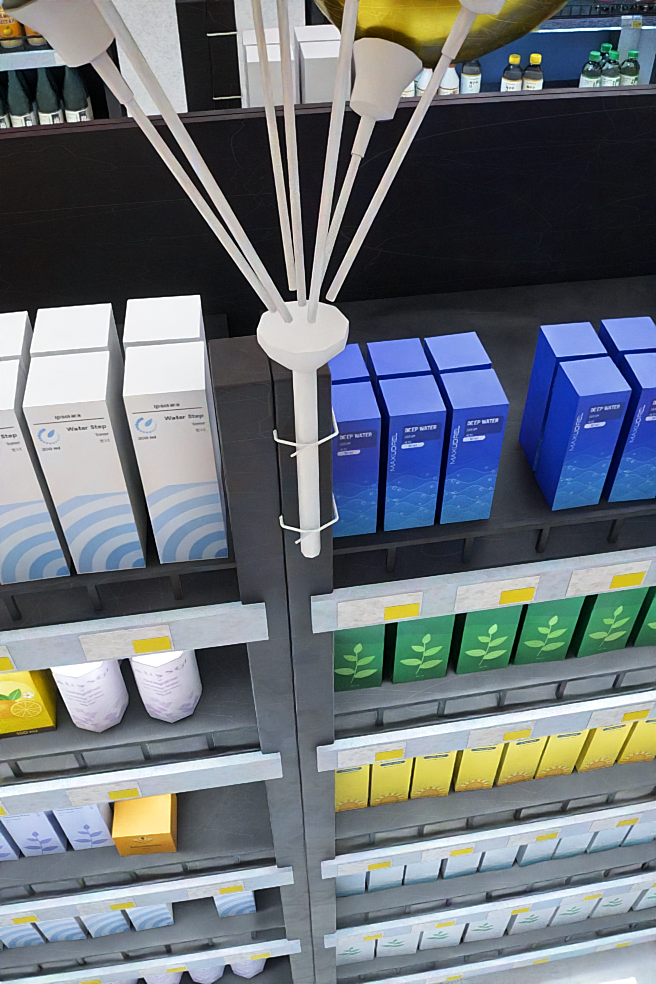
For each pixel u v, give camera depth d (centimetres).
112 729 86.8
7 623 66.4
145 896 104.6
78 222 84.4
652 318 93.9
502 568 70.5
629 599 86.5
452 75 279.9
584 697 89.1
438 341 70.2
